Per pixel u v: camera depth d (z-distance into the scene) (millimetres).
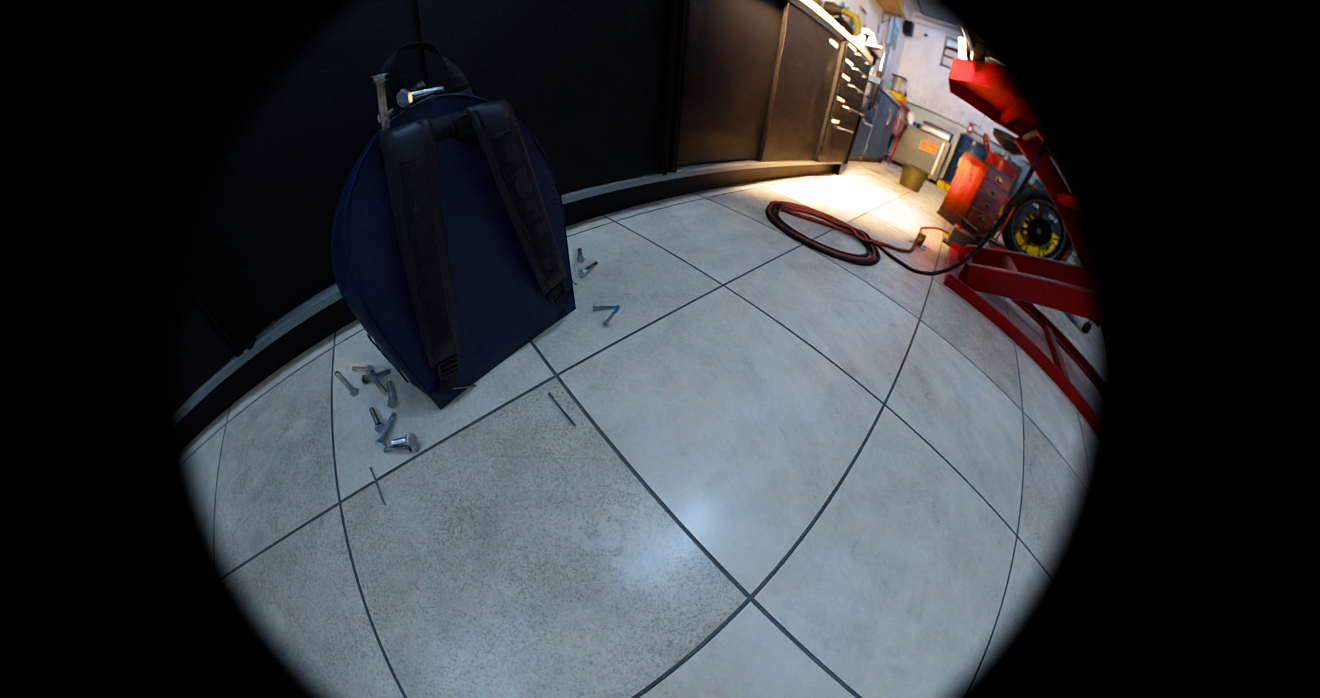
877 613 234
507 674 205
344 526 281
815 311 601
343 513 291
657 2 447
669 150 798
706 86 736
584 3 384
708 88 746
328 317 503
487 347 443
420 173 211
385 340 297
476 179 293
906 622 216
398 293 286
